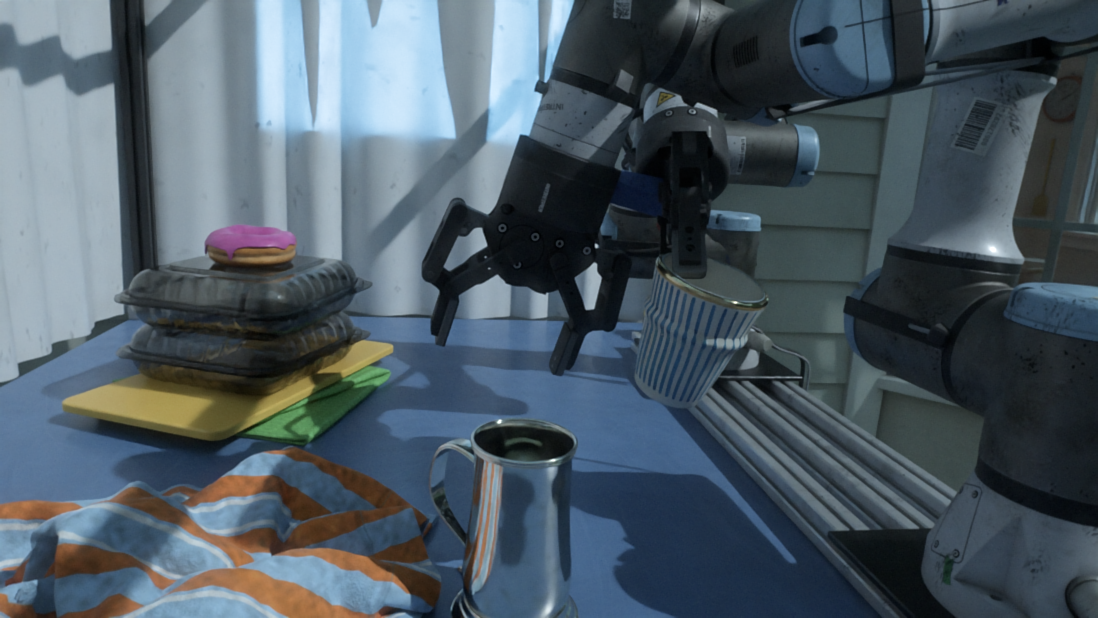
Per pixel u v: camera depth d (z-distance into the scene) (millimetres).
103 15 1035
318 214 1177
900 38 312
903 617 446
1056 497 379
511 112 1201
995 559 402
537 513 399
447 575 485
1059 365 372
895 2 308
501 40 1171
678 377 427
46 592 385
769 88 370
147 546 401
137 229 1110
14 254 855
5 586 418
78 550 378
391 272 1220
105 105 1057
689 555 526
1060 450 375
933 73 445
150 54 1100
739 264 885
